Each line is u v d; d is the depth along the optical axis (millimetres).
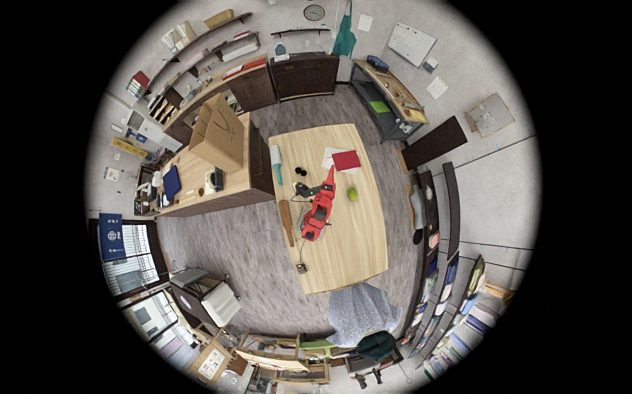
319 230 421
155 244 1017
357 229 656
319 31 672
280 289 1296
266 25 429
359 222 662
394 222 1476
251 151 771
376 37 645
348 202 682
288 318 1158
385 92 1033
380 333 225
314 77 1367
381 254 623
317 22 503
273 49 899
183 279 617
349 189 655
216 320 431
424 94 806
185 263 1229
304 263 620
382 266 606
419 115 961
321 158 725
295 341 841
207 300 544
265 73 1081
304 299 1266
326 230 655
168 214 789
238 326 977
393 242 1423
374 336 219
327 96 1845
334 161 709
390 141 1696
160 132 822
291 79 1349
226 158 490
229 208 1384
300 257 622
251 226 1462
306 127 1708
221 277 1271
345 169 702
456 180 737
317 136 751
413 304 1087
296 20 444
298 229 644
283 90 1542
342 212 673
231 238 1420
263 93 1457
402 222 1473
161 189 627
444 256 836
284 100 1784
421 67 548
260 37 604
